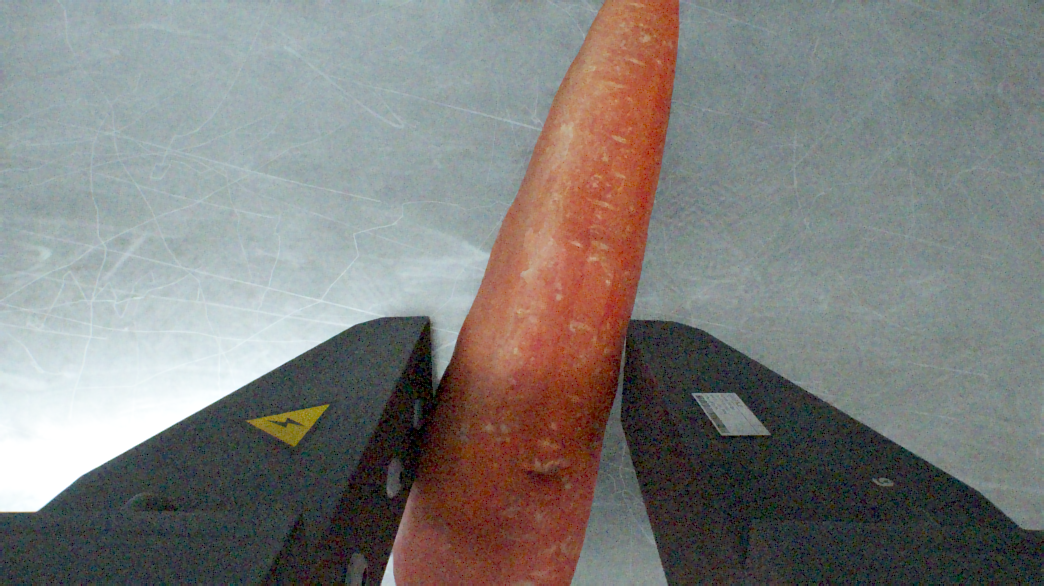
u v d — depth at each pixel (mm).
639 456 109
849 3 162
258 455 75
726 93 156
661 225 151
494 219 147
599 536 142
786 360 151
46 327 135
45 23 140
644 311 148
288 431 80
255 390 92
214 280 139
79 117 139
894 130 160
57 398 133
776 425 83
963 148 161
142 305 137
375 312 142
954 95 162
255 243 141
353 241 143
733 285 151
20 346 134
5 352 133
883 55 161
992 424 155
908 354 154
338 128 145
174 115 141
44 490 131
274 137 143
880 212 157
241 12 145
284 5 146
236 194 141
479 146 148
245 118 143
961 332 156
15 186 137
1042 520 154
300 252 142
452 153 147
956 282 157
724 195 153
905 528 54
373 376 97
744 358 106
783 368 151
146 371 136
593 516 143
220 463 73
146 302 137
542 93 151
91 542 50
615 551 142
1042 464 155
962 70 163
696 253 151
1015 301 159
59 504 65
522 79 151
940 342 155
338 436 79
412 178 146
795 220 155
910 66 162
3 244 135
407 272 144
